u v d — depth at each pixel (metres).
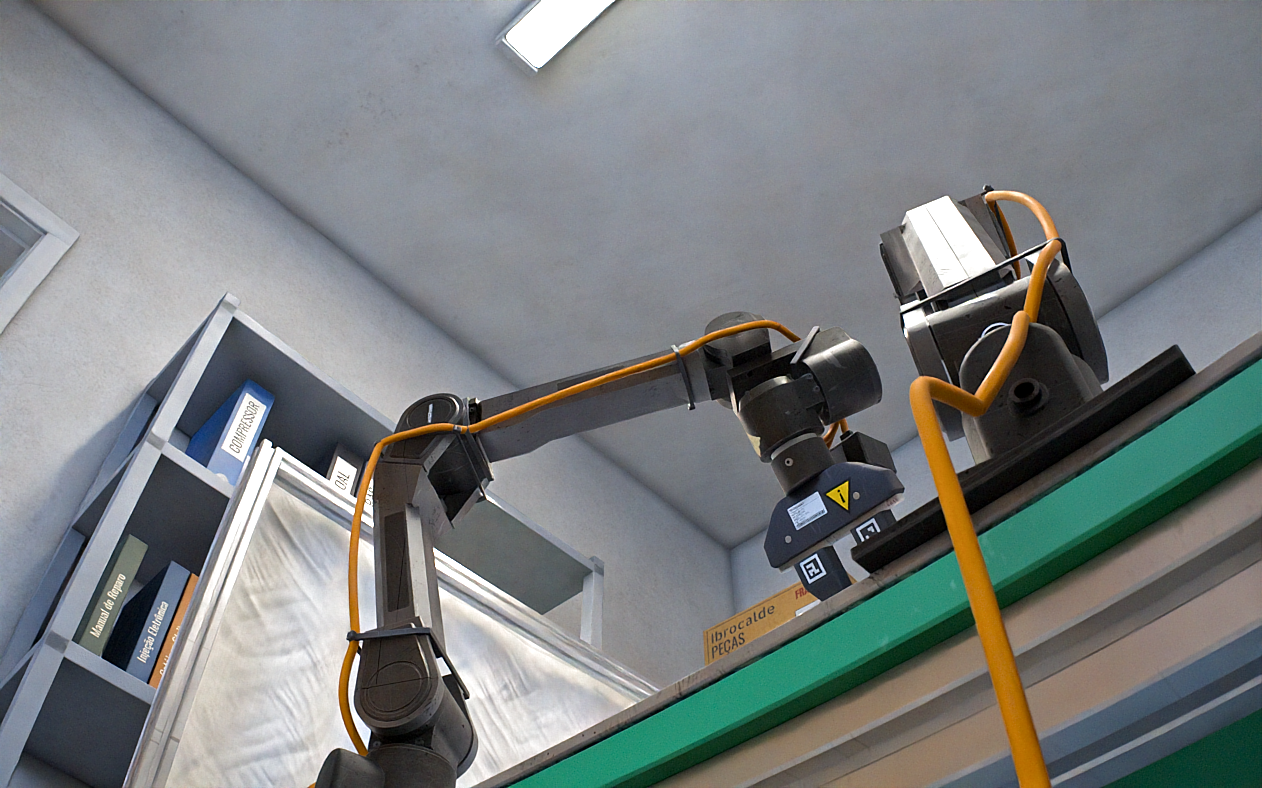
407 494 0.810
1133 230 2.410
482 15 2.111
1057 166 2.307
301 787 1.009
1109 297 2.541
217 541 1.085
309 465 1.824
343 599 1.214
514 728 1.312
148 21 2.101
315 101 2.236
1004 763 0.277
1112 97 2.186
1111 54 2.120
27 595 1.365
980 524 0.337
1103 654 0.269
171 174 2.142
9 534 1.395
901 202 2.384
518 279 2.542
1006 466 0.330
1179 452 0.277
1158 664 0.254
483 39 2.146
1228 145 2.245
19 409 1.527
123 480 1.274
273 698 1.051
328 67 2.184
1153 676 0.253
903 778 0.295
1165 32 2.076
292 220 2.401
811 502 0.787
